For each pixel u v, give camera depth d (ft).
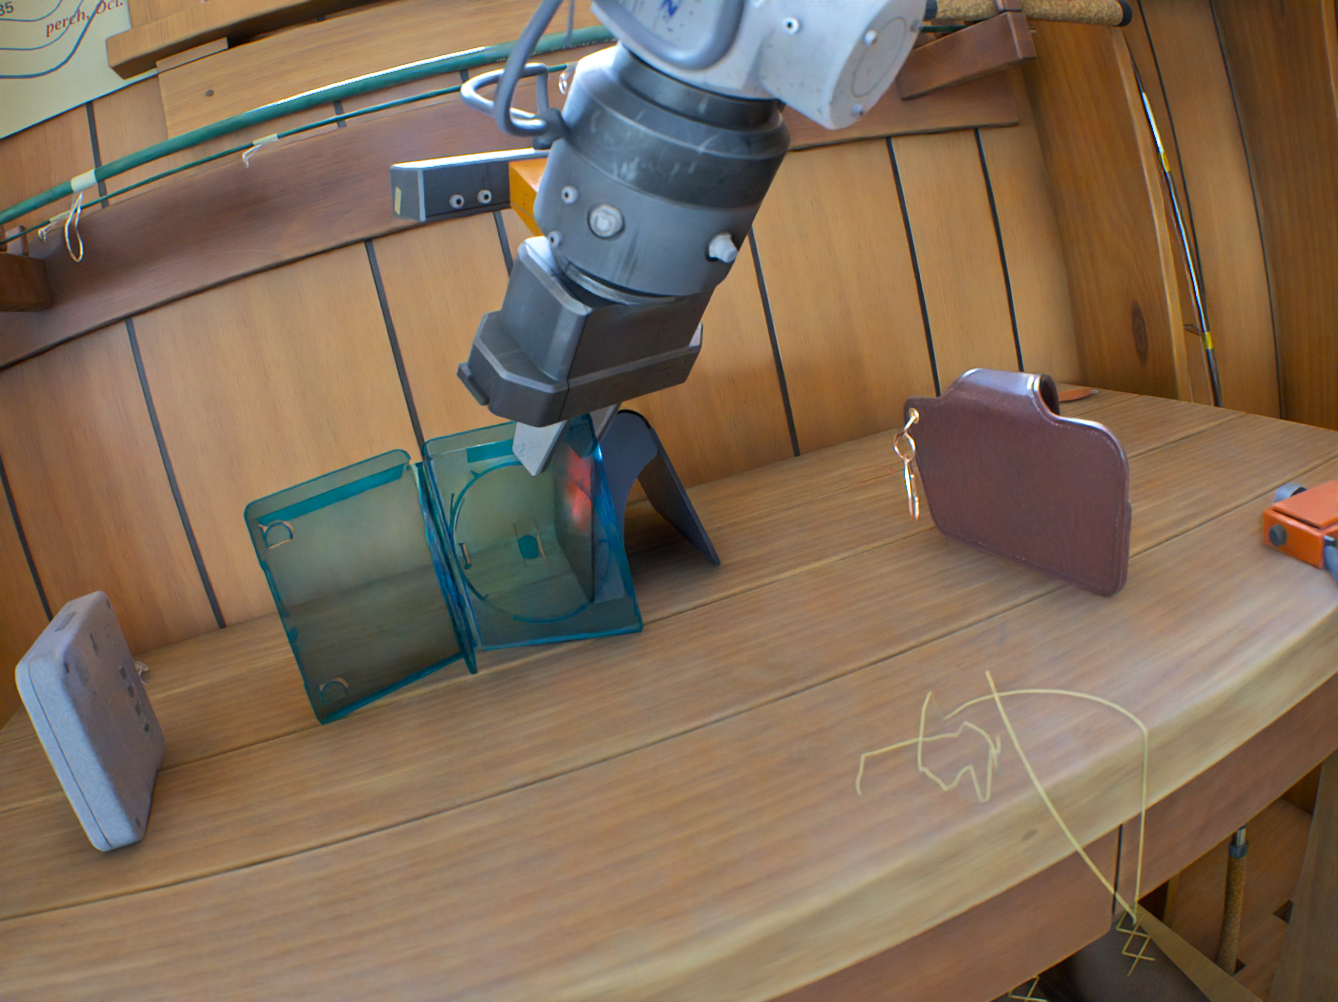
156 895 1.061
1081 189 2.480
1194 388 3.020
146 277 1.964
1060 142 2.485
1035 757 0.973
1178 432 1.986
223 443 2.183
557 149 1.097
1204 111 2.798
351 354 2.229
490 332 1.284
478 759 1.296
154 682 1.951
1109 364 2.642
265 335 2.156
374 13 1.961
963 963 1.076
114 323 2.031
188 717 1.687
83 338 2.013
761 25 0.870
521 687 1.509
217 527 2.223
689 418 2.510
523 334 1.270
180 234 1.966
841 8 0.822
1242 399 3.117
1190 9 2.692
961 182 2.578
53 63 1.788
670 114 0.985
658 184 1.031
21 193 1.864
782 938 0.851
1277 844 3.359
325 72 1.967
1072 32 2.211
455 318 2.281
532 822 1.103
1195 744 0.977
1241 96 2.796
